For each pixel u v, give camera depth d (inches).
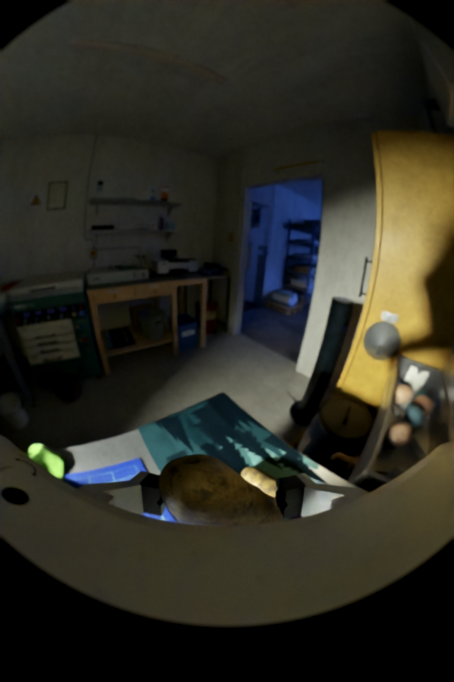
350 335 55.42
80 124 39.87
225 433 13.15
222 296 110.08
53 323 43.32
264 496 2.02
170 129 60.84
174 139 70.45
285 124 53.68
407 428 10.01
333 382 60.93
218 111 48.06
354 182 46.00
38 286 38.24
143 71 23.87
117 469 7.99
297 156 59.68
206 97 40.67
